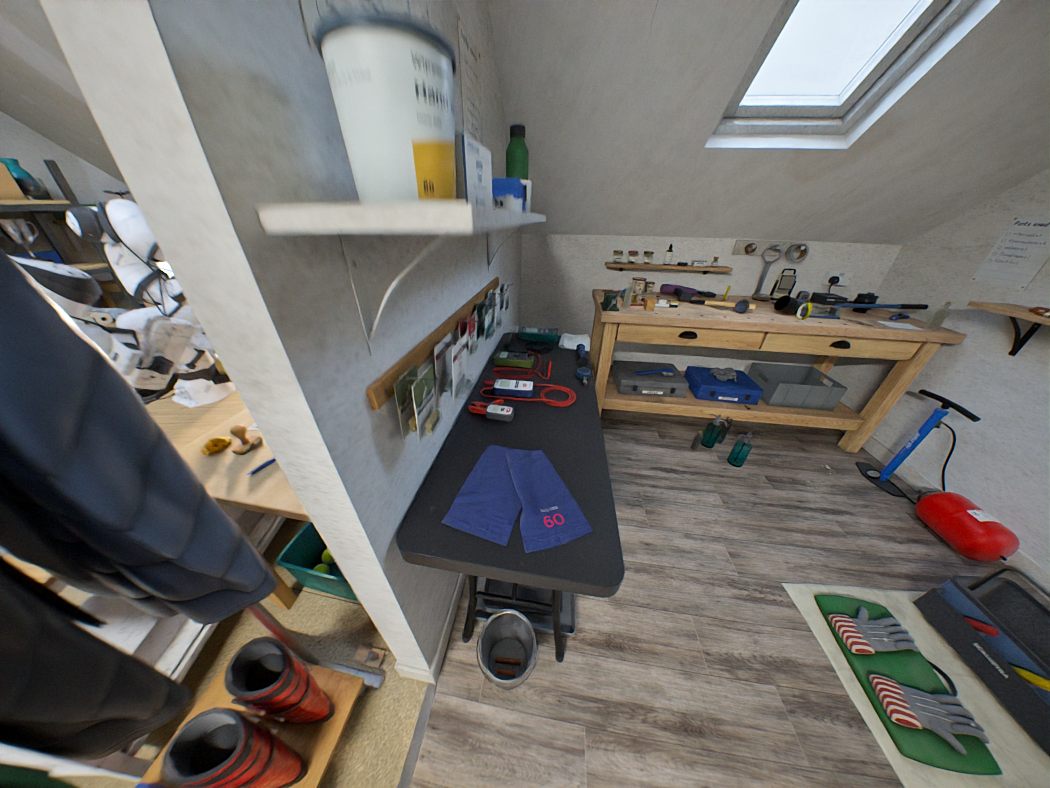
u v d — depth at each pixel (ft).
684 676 2.919
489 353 4.274
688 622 3.336
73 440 0.846
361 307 1.391
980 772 2.193
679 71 3.251
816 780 2.288
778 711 2.670
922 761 2.296
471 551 1.757
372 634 3.223
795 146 3.935
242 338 1.020
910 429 5.122
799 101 3.703
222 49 0.737
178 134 0.713
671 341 5.305
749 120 3.930
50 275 1.755
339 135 1.170
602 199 5.266
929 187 4.204
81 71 0.670
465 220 0.794
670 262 6.112
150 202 0.817
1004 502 3.867
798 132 3.930
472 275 3.146
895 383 5.008
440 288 2.330
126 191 5.776
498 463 2.388
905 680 2.741
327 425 1.248
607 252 6.391
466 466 2.366
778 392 5.757
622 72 3.328
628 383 6.169
